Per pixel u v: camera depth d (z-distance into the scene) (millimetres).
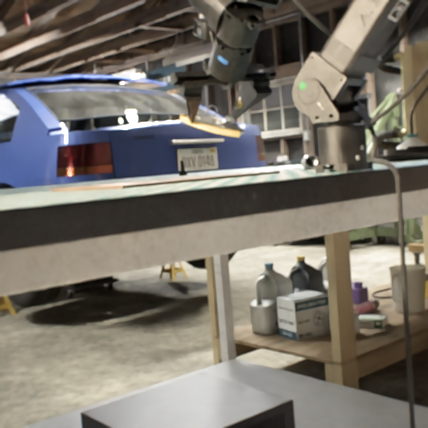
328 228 804
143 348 3475
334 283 2315
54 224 568
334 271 2309
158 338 3656
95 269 605
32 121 4045
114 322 4132
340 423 1723
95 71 10490
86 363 3282
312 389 1991
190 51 7623
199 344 3466
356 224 837
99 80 5054
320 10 7046
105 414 1627
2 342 3847
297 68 7368
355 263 5627
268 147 7952
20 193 1118
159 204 636
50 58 9044
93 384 2946
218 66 977
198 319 4032
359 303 3188
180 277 5623
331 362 2365
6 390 2959
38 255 570
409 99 2811
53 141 3764
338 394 1932
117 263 619
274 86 7714
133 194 640
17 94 4326
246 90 1053
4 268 551
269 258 6305
